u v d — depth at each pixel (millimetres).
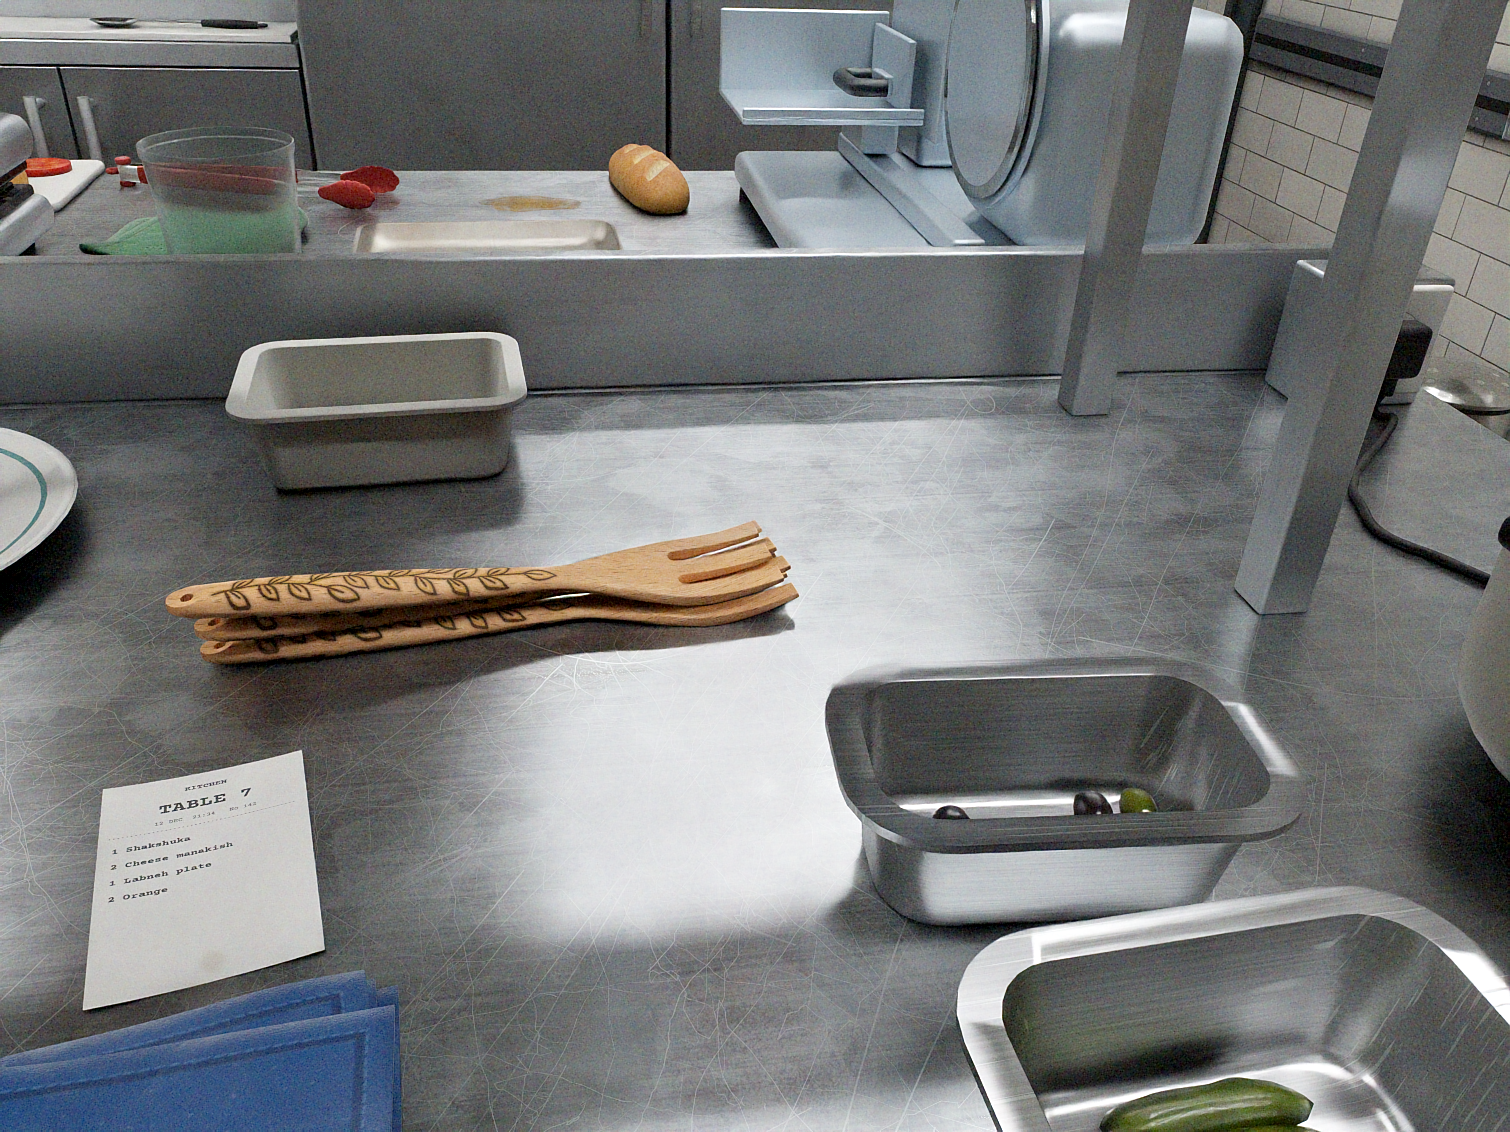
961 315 924
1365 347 590
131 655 598
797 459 816
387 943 450
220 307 829
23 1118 370
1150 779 523
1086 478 808
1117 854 444
